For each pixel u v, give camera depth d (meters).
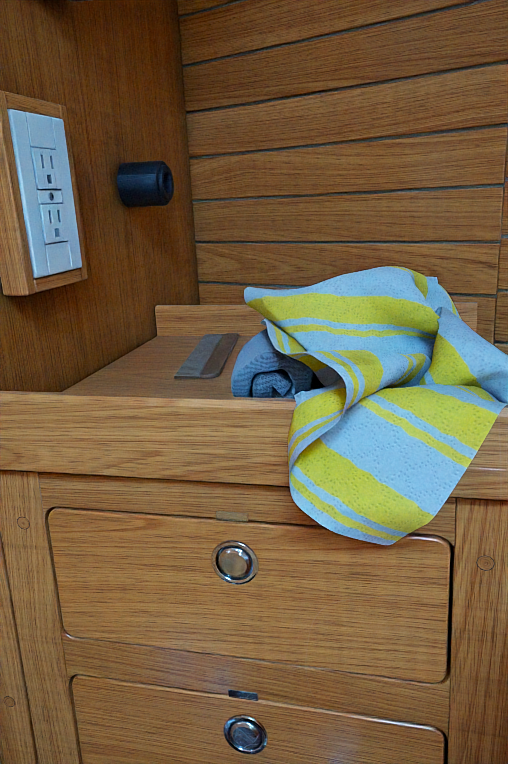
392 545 0.402
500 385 0.417
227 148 0.829
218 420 0.392
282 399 0.386
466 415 0.353
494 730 0.422
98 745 0.511
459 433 0.352
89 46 0.594
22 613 0.491
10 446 0.435
